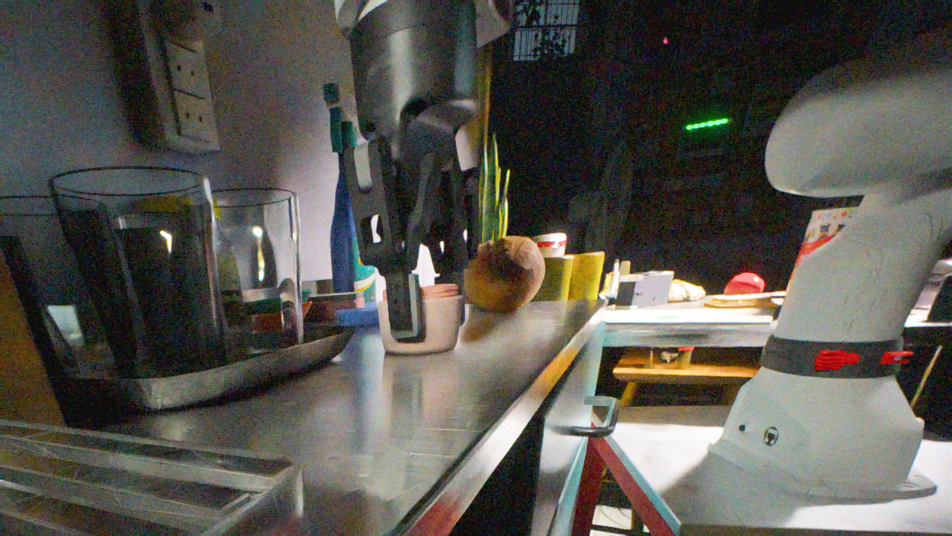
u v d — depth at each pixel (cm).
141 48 46.4
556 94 376.8
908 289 48.9
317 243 80.8
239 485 9.7
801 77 306.9
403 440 17.4
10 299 17.7
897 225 48.6
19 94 40.8
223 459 10.2
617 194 207.6
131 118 49.6
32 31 40.9
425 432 18.1
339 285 71.8
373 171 26.5
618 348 333.3
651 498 55.6
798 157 46.2
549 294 86.2
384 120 27.8
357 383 26.9
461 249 34.7
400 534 11.5
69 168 45.3
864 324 50.7
